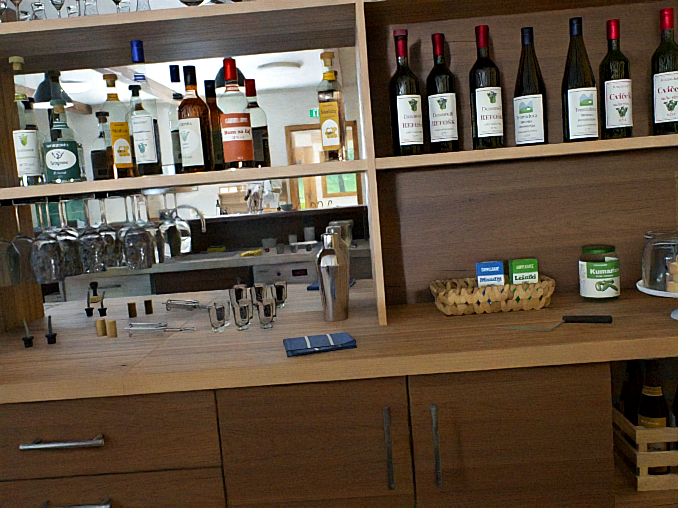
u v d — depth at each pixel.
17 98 1.630
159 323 1.669
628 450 1.461
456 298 1.566
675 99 1.525
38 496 1.341
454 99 1.607
